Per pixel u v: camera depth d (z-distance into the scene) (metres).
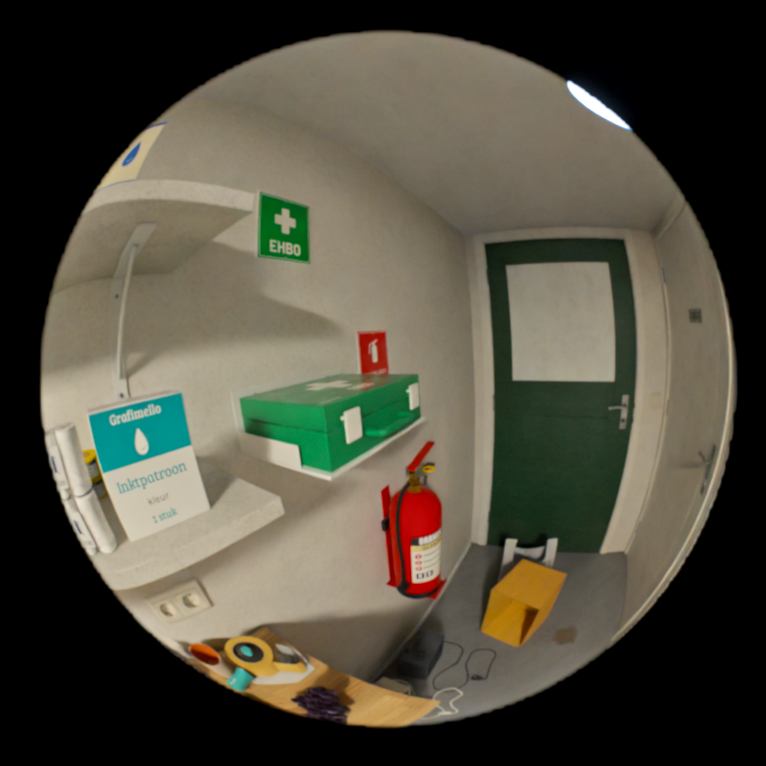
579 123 0.410
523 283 1.553
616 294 1.268
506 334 1.642
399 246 0.979
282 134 0.504
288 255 0.573
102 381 0.273
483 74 0.327
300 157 0.566
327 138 0.634
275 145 0.496
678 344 0.960
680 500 0.705
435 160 0.801
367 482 0.836
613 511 1.400
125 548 0.144
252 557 0.488
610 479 1.406
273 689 0.245
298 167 0.567
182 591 0.325
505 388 1.693
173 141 0.276
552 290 1.475
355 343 0.784
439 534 0.835
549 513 1.629
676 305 0.925
